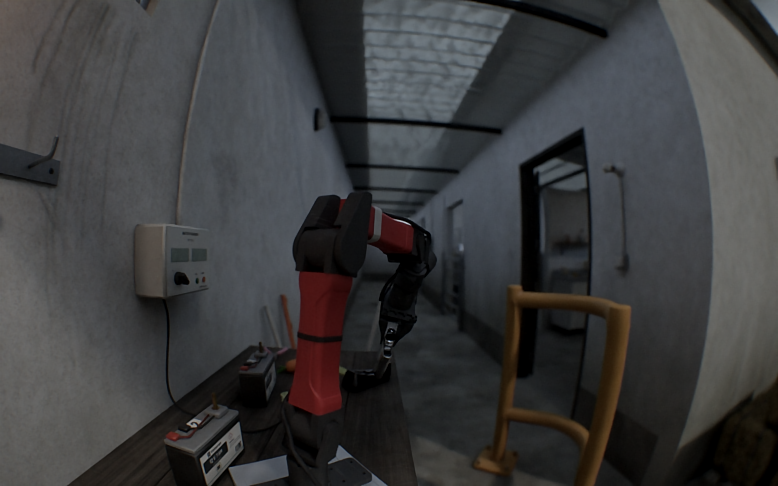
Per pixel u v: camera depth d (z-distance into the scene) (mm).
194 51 673
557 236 4782
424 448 1788
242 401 690
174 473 356
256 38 1081
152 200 600
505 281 3286
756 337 859
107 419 396
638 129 1281
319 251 434
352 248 439
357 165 5223
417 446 1815
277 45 1350
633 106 1286
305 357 418
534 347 2865
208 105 810
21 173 239
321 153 2858
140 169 546
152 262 538
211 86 808
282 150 1631
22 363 230
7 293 221
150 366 568
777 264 869
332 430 401
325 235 438
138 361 528
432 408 2359
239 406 685
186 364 725
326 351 422
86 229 399
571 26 1373
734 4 834
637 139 1302
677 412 917
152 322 596
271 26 1222
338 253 417
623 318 826
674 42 861
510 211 3169
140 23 432
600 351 1628
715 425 848
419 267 690
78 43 290
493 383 2793
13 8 123
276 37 1316
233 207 1061
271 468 448
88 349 386
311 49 2102
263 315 1385
